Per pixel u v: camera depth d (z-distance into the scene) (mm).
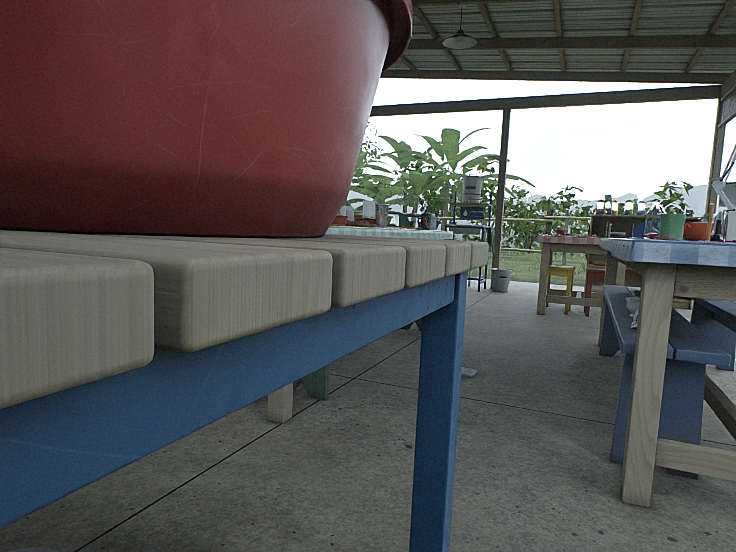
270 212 268
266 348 170
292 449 1659
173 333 112
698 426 1557
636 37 4811
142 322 98
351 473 1515
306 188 278
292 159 262
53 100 201
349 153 313
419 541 458
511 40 5267
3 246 135
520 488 1470
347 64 274
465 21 5132
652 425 1370
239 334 127
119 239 186
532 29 5115
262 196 258
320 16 246
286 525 1239
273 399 1875
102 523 1215
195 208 240
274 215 272
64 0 191
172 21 205
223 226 255
